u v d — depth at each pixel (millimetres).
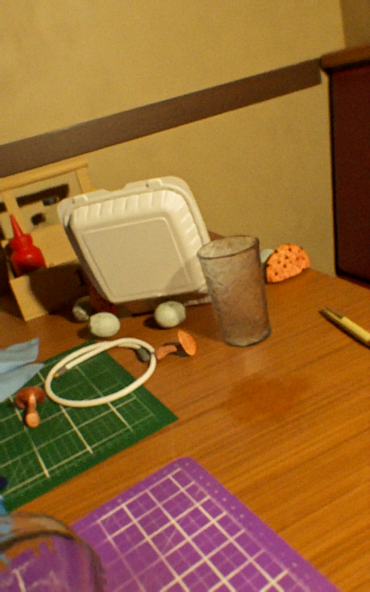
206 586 376
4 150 1110
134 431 574
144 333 812
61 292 1003
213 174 1313
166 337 779
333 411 527
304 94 1352
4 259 1175
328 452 475
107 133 1182
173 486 479
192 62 1221
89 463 541
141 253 738
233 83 1264
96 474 527
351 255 1427
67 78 1127
